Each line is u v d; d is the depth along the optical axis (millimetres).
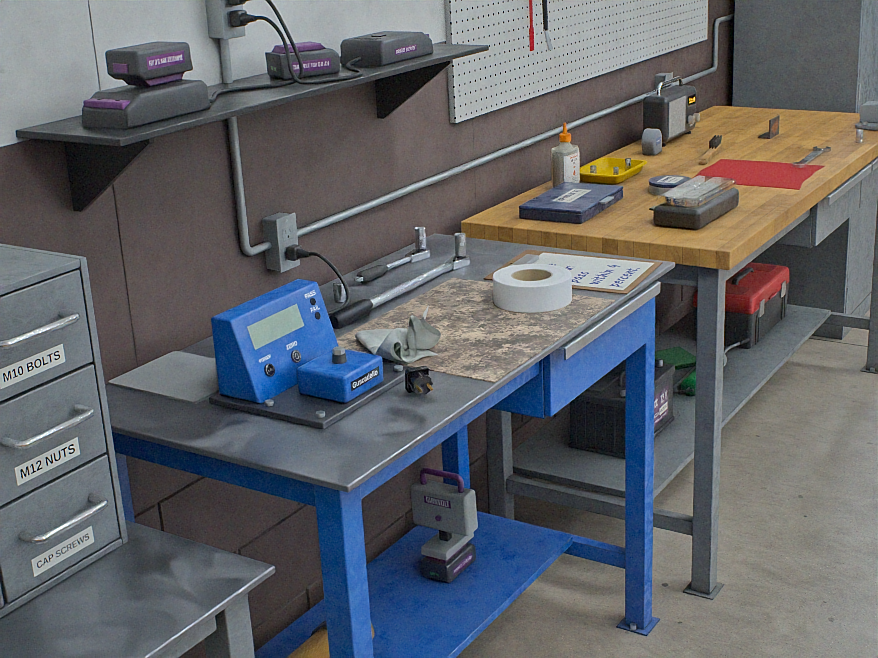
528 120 3435
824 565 3217
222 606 1683
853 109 4457
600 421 3395
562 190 3250
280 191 2582
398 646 2600
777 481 3674
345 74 2411
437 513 2816
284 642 2634
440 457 3280
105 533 1812
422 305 2512
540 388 2346
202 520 2514
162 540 1854
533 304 2429
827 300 4727
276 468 1841
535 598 3139
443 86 3049
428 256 2835
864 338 4748
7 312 1609
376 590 2813
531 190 3409
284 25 2273
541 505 3606
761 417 4109
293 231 2572
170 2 2245
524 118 3415
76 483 1751
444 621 2681
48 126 2015
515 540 2997
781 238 3490
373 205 2836
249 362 2037
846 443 3892
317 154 2668
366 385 2062
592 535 3427
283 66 2363
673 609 3060
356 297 2590
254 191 2513
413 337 2210
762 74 4595
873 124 3986
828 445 3885
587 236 2954
